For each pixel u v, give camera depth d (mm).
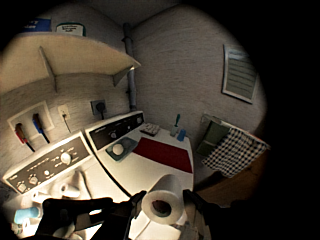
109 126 403
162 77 365
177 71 237
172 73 279
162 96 472
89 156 318
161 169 229
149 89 528
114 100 543
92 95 378
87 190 150
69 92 248
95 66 216
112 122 417
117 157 319
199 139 323
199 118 280
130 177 221
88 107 395
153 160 282
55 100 199
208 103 169
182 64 167
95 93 388
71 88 245
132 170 250
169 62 228
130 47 251
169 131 535
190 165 189
